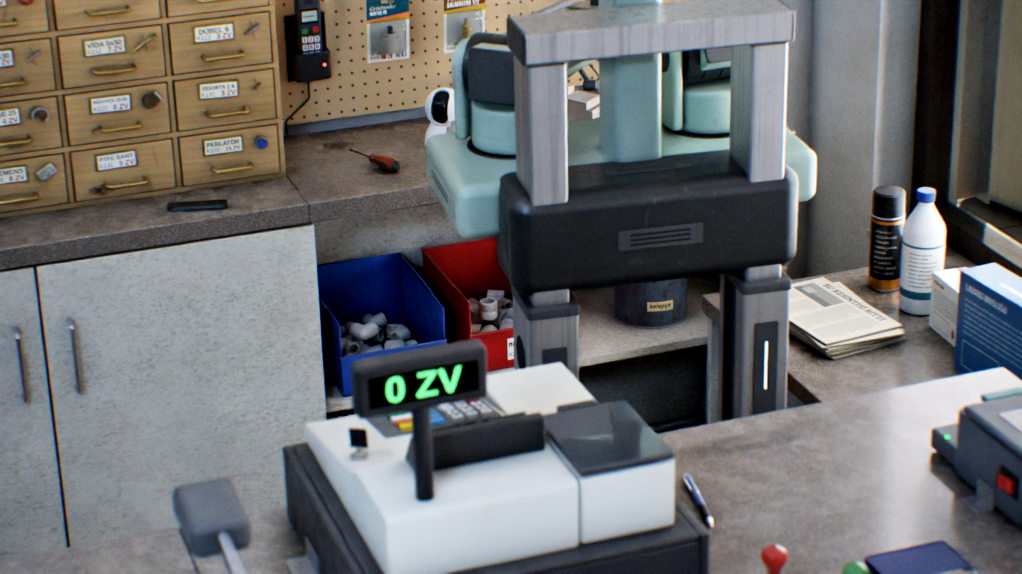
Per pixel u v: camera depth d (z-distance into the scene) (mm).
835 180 4507
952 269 3945
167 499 3925
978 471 2718
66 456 3823
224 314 3828
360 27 4120
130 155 3809
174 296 3781
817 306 4002
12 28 3654
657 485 2440
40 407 3771
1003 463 2655
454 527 2365
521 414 2469
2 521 3826
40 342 3726
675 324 4301
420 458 2342
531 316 3274
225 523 2250
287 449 2668
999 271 3729
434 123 4050
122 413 3830
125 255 3721
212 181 3883
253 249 3801
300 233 3821
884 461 2823
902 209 4073
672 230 3285
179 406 3864
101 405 3810
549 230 3238
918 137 4323
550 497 2395
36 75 3698
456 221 3324
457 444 2425
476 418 2617
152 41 3748
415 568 2367
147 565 2620
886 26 4225
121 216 3769
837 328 3909
